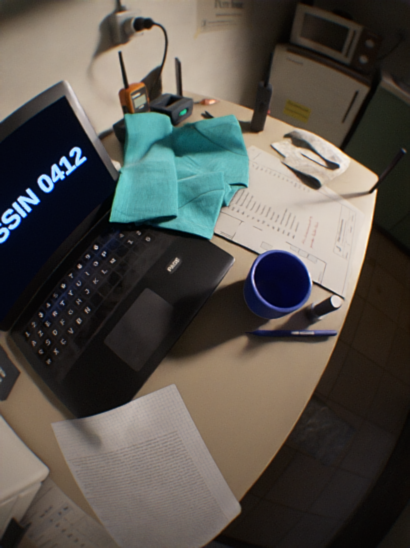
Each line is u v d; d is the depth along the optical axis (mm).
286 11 607
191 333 308
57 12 153
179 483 226
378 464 731
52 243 300
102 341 287
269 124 501
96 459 233
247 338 307
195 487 224
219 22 448
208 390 280
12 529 106
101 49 292
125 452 241
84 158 282
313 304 305
